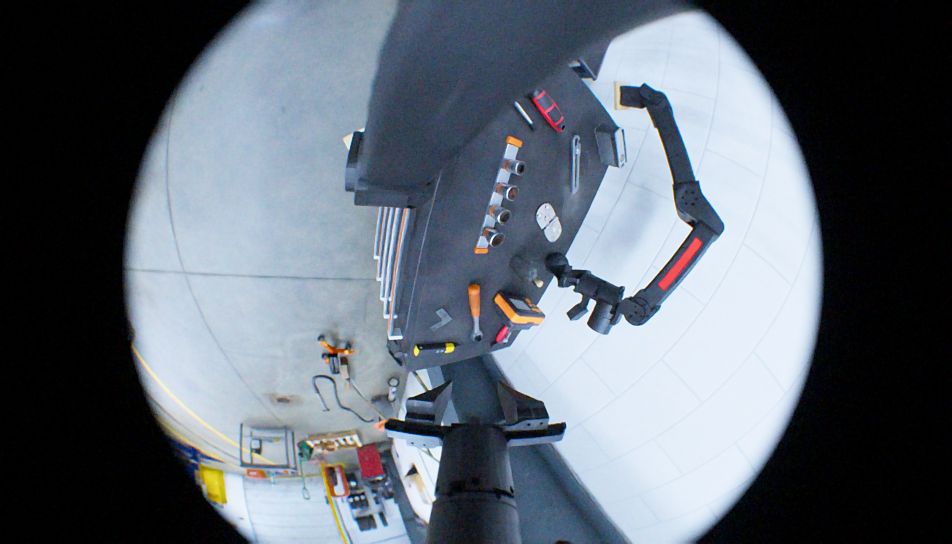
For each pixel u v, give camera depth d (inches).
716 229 7.73
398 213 18.88
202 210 20.23
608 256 23.03
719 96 7.12
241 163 22.54
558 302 29.31
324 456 128.94
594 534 12.35
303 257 41.87
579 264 26.61
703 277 13.21
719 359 10.53
